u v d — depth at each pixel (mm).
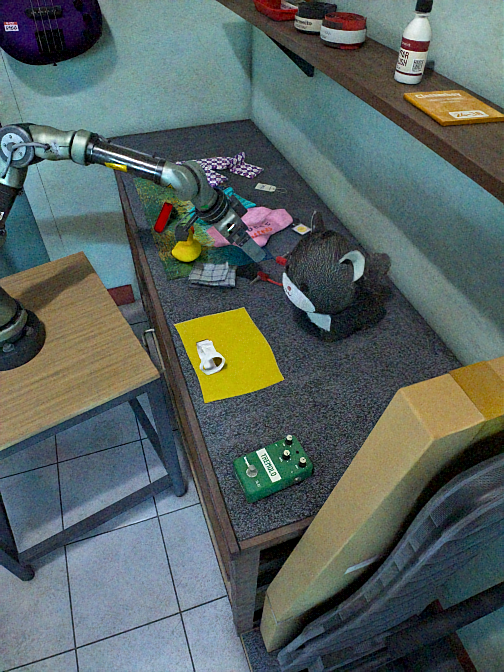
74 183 1686
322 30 857
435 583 663
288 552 966
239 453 766
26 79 1392
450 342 933
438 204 868
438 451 435
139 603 1305
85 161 802
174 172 802
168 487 1437
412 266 996
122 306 2162
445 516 445
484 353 845
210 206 859
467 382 451
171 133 1628
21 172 823
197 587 1339
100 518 1338
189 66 1532
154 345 1997
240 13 1120
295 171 1442
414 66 704
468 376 456
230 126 1676
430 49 781
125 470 1593
